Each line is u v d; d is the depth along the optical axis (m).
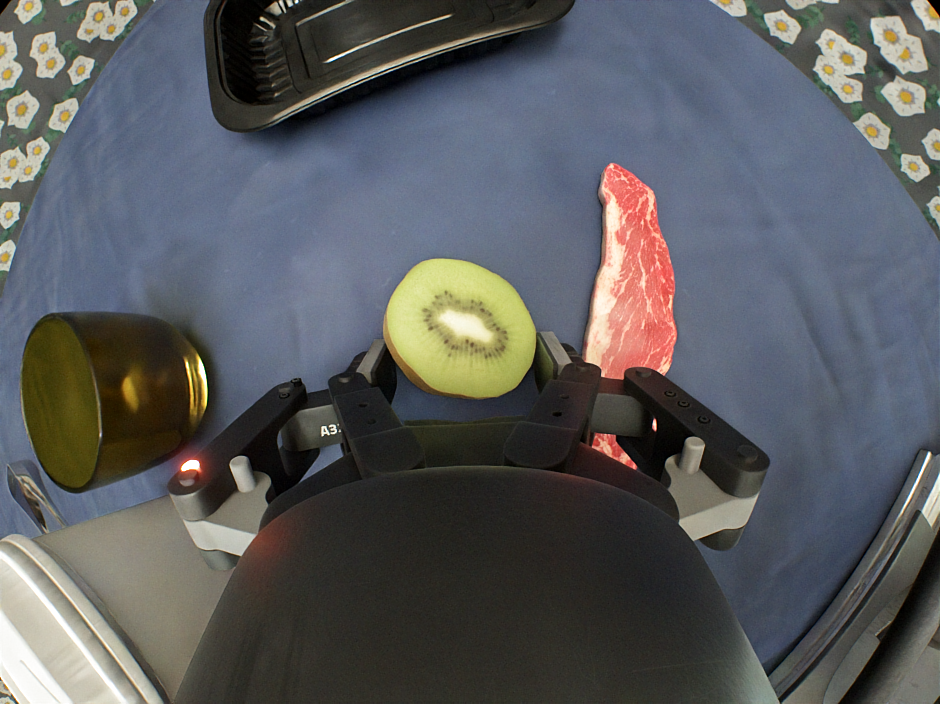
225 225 0.189
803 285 0.175
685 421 0.093
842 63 0.134
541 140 0.179
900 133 0.136
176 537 0.116
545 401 0.097
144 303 0.194
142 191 0.191
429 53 0.145
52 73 0.146
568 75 0.176
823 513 0.181
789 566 0.183
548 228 0.182
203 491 0.074
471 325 0.152
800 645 0.182
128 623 0.072
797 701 0.151
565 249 0.182
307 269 0.188
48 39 0.123
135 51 0.187
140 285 0.194
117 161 0.191
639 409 0.118
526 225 0.182
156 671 0.070
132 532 0.102
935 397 0.171
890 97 0.123
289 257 0.188
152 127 0.189
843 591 0.178
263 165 0.186
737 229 0.176
